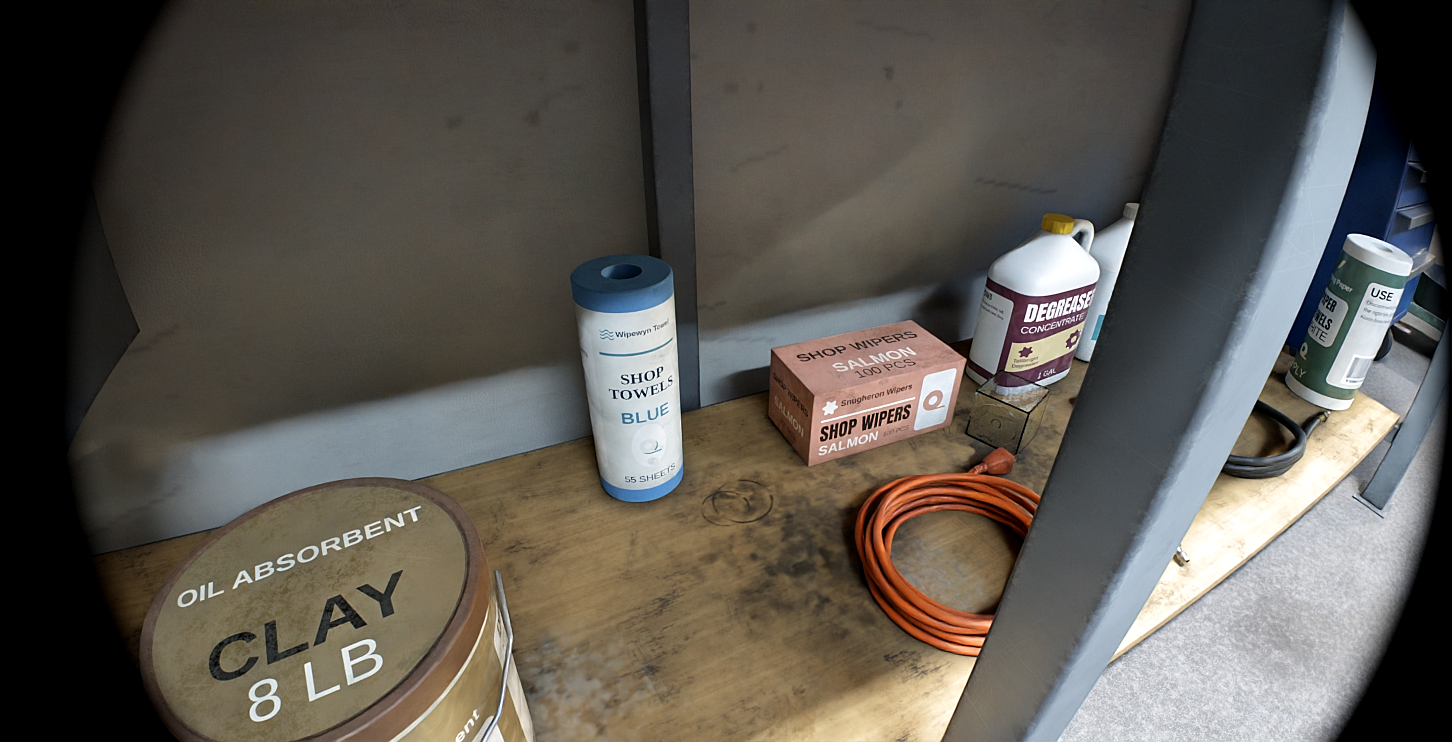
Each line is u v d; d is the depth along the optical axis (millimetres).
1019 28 945
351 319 718
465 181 705
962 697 359
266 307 665
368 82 610
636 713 504
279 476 764
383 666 296
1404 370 1380
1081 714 669
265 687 277
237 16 521
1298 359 950
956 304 1195
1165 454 211
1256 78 156
